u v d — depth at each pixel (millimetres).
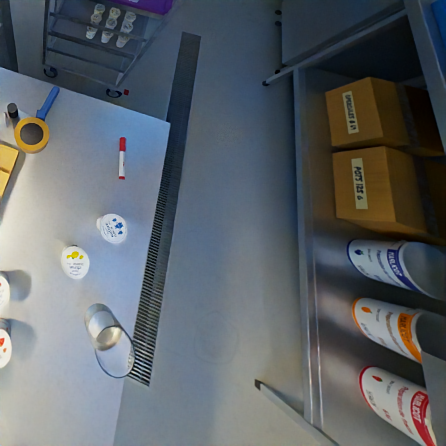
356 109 1218
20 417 463
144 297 1235
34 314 524
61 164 650
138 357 1145
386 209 989
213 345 1158
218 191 1430
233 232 1344
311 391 912
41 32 1910
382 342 918
